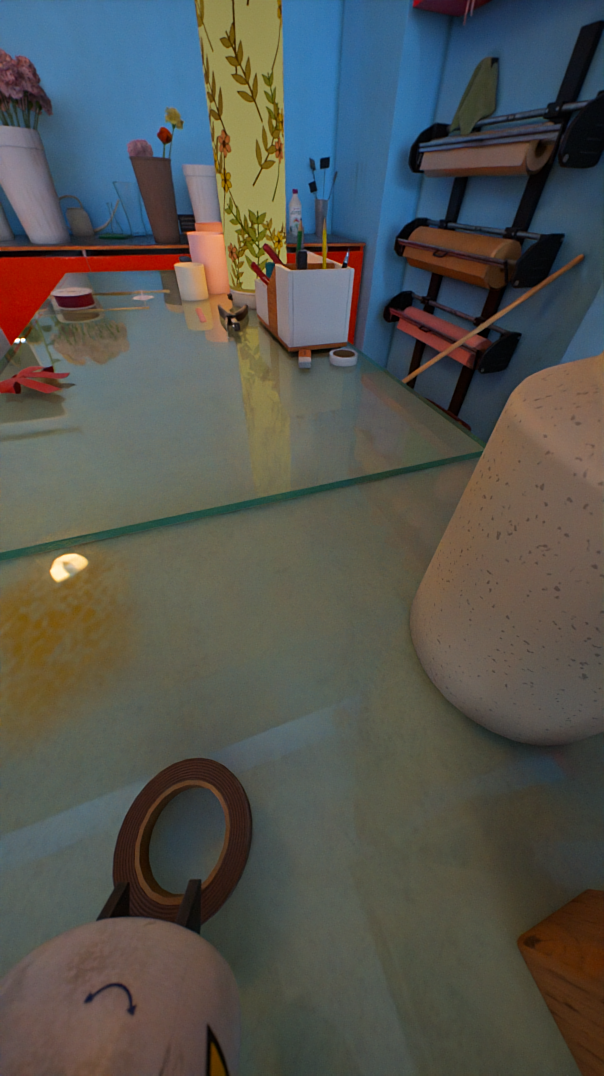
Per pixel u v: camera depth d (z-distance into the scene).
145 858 0.149
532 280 1.399
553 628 0.123
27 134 1.514
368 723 0.201
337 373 0.582
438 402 2.252
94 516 0.319
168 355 0.624
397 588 0.269
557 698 0.143
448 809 0.173
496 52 1.426
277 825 0.168
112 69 1.771
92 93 1.800
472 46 1.512
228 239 0.759
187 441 0.416
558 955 0.116
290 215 2.363
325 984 0.134
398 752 0.191
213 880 0.139
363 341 2.504
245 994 0.132
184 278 0.857
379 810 0.173
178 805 0.172
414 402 0.509
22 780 0.178
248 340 0.696
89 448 0.400
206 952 0.095
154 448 0.404
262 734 0.195
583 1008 0.107
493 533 0.134
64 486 0.350
